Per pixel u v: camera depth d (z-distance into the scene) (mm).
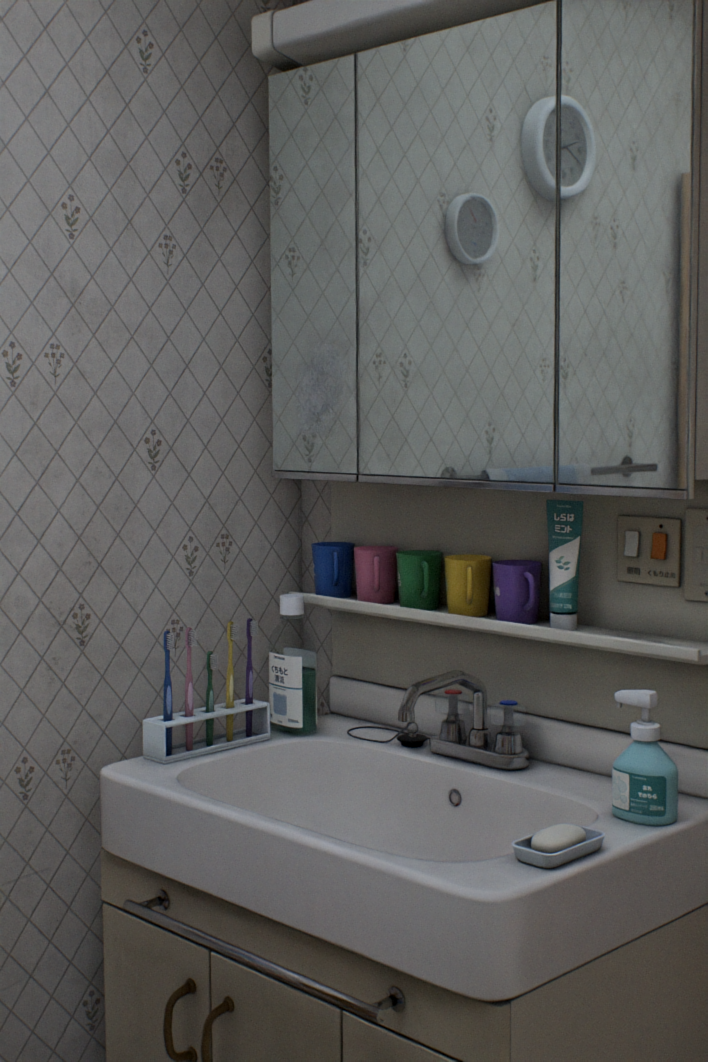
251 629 2064
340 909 1578
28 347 1934
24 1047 2003
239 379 2209
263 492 2260
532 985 1465
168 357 2107
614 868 1561
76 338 1989
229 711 2030
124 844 1887
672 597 1791
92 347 2009
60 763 2015
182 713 2018
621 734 1859
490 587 2013
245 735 2099
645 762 1656
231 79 2159
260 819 1692
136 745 2111
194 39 2104
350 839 2061
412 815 1993
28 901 1992
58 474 1982
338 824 2079
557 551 1853
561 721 1935
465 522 2039
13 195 1903
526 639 1972
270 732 2138
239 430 2216
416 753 2005
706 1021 1737
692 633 1774
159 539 2117
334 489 2237
